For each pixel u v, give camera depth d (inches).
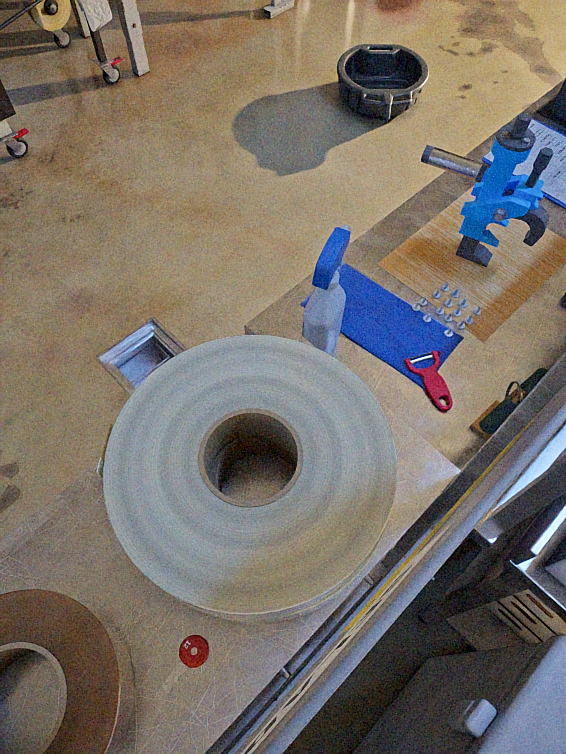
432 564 6.14
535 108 55.72
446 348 41.08
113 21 124.35
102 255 89.80
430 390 38.95
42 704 16.87
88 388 77.55
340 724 57.90
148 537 15.70
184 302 85.21
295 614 16.83
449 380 39.86
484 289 44.02
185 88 112.25
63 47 118.38
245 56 118.05
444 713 39.43
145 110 108.59
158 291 86.23
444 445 37.33
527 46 120.94
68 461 72.12
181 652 17.48
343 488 16.47
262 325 42.12
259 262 89.38
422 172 100.41
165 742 16.41
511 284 44.30
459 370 40.29
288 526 15.89
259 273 88.23
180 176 99.28
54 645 16.00
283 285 87.06
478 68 116.67
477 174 39.15
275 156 102.20
